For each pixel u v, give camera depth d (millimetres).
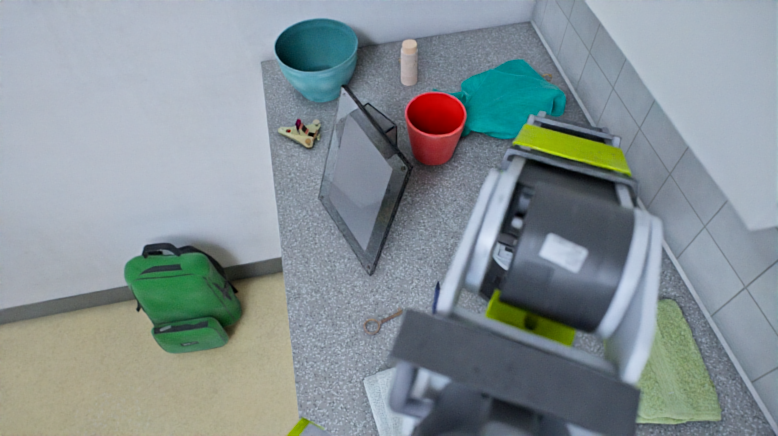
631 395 172
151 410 1626
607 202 215
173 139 1290
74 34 1025
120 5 997
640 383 709
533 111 988
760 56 216
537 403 167
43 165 1275
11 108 1131
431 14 1150
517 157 290
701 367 721
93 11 996
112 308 1823
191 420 1607
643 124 860
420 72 1113
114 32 1038
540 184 220
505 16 1194
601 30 931
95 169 1319
